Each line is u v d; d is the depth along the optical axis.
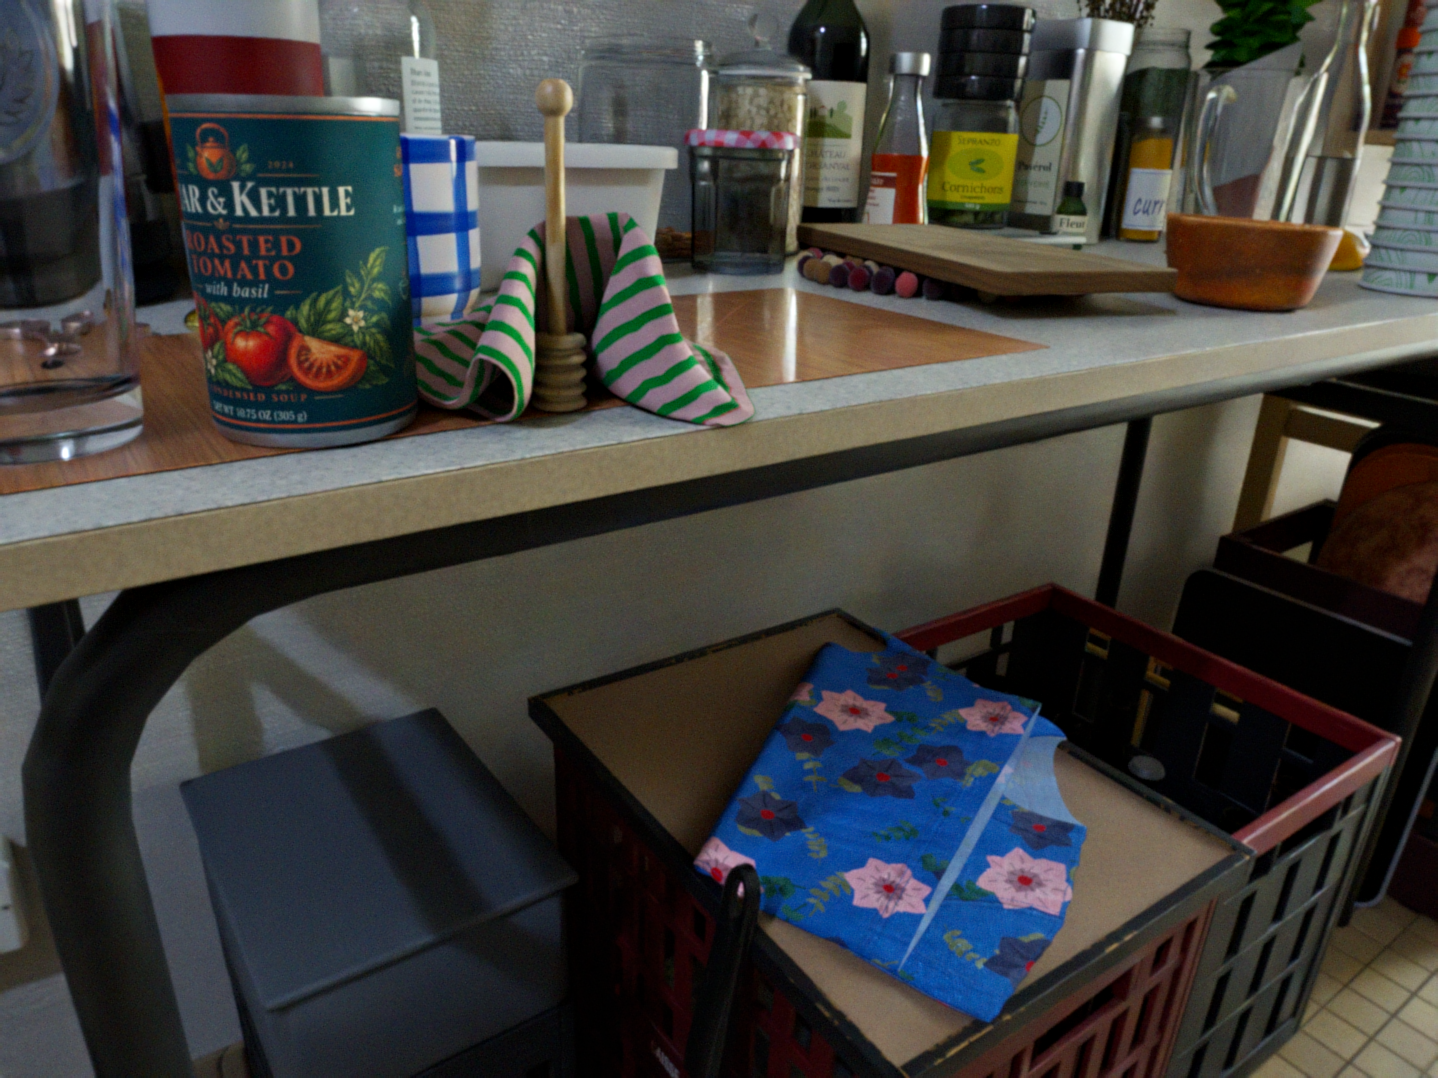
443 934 0.628
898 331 0.534
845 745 0.757
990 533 1.316
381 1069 0.638
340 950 0.608
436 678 0.908
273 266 0.289
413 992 0.633
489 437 0.334
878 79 0.973
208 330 0.304
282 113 0.275
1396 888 1.213
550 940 0.690
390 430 0.326
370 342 0.310
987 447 0.493
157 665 0.297
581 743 0.753
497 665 0.941
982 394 0.434
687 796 0.704
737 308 0.586
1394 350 0.729
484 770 0.786
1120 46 0.987
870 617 1.231
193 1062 0.887
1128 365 0.491
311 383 0.304
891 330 0.536
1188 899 0.616
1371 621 1.183
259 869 0.672
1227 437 1.601
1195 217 0.714
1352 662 1.201
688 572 1.039
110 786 0.302
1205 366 0.533
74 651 0.295
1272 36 1.054
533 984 0.694
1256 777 1.019
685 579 1.040
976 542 1.305
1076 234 0.977
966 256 0.622
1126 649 1.124
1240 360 0.552
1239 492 1.686
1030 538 1.372
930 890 0.614
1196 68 1.252
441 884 0.666
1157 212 1.086
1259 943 0.866
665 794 0.705
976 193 0.957
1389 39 1.503
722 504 0.409
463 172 0.463
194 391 0.374
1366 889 1.212
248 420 0.307
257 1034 0.686
